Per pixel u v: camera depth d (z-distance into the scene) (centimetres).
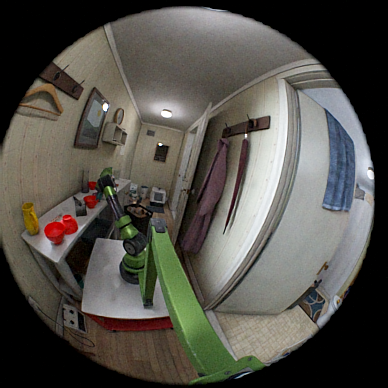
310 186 42.5
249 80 60.5
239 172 74.3
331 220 36.2
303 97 29.3
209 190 97.1
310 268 44.5
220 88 90.4
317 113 27.8
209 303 74.7
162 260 13.9
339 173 28.4
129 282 43.7
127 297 35.9
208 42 28.8
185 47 38.0
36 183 27.5
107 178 45.6
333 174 31.2
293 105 35.2
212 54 42.2
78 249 67.7
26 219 15.6
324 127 28.3
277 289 56.3
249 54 29.0
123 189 141.0
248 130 71.5
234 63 45.9
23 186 16.3
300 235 48.0
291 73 20.3
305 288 45.2
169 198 359.0
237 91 82.8
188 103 146.2
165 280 10.9
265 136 57.9
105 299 29.6
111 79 60.8
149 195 318.4
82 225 47.8
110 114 100.0
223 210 93.9
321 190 39.1
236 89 82.6
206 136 155.7
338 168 28.6
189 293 9.7
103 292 32.5
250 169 70.7
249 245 58.7
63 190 58.0
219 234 92.2
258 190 62.1
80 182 83.1
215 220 102.4
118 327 32.8
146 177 335.4
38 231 23.5
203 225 110.9
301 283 47.6
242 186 76.7
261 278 60.0
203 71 68.3
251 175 69.3
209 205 98.7
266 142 57.4
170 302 8.4
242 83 69.1
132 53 40.4
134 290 41.1
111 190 46.2
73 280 30.3
